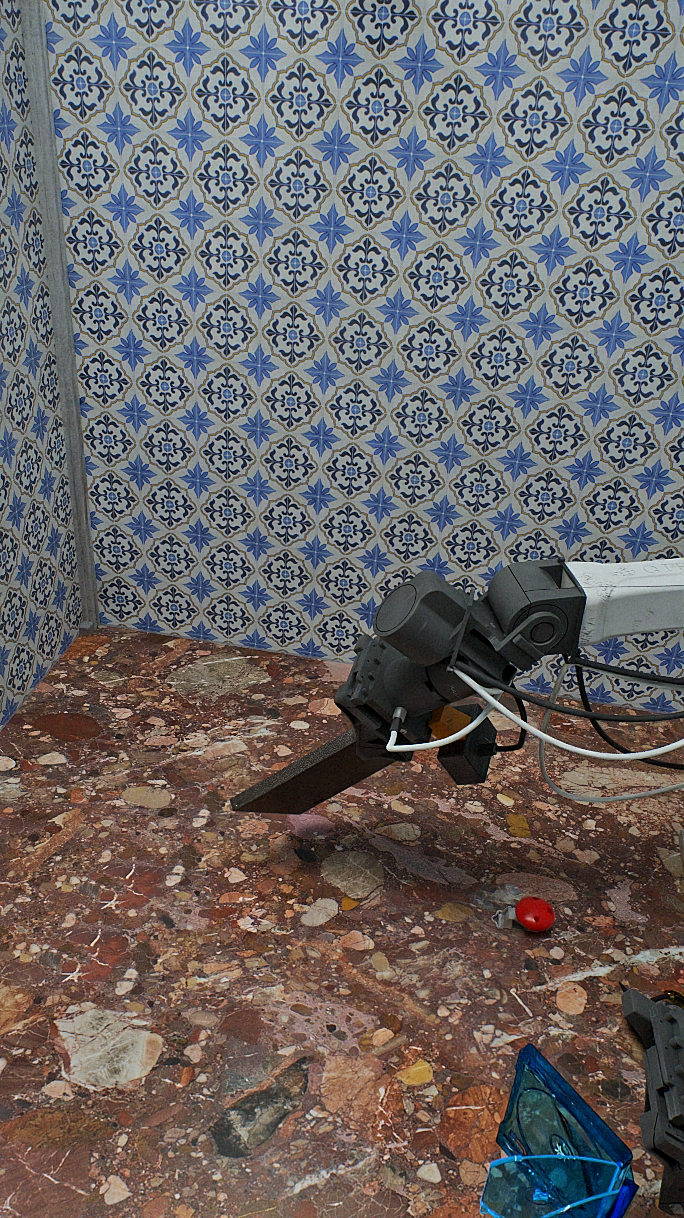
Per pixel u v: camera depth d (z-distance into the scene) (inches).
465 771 35.19
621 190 41.19
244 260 45.80
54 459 51.05
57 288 47.69
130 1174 30.75
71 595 55.90
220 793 46.54
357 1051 35.02
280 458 50.85
